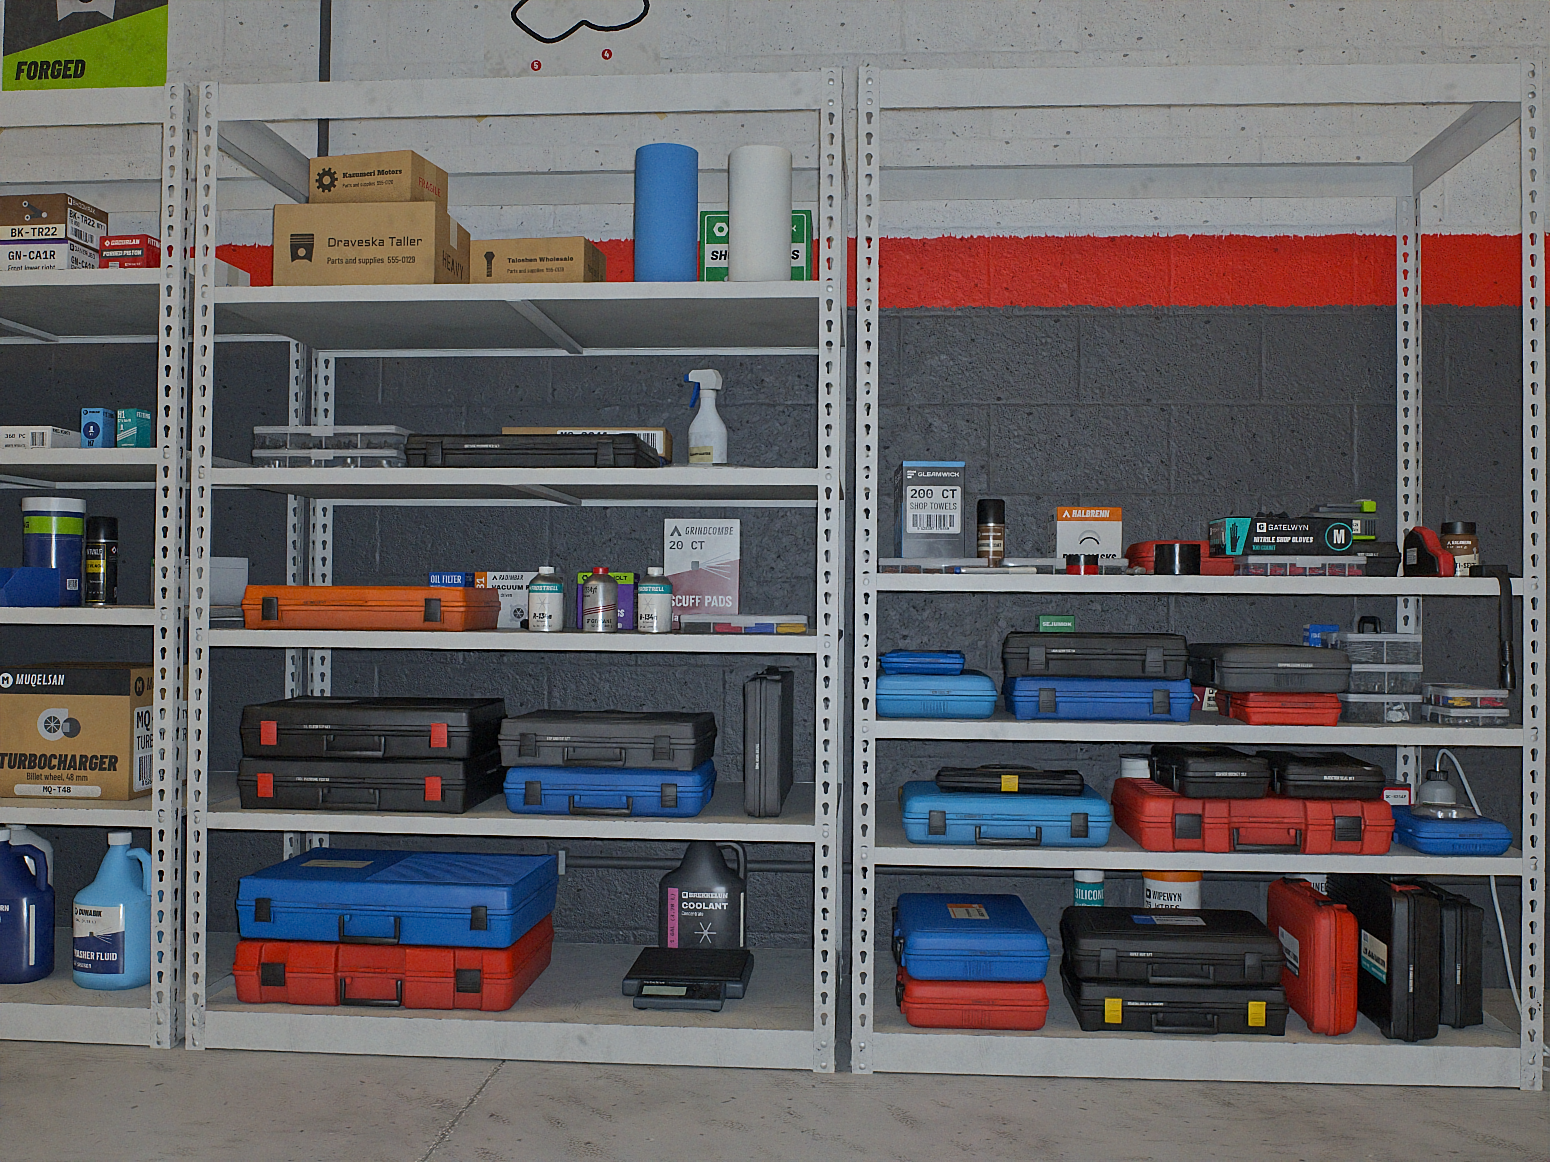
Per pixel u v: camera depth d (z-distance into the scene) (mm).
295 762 2681
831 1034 2558
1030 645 2554
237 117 2666
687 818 2636
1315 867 2504
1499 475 3148
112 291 2809
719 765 3262
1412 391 3094
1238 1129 2286
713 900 3025
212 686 3350
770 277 2682
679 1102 2398
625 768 2660
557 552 3296
